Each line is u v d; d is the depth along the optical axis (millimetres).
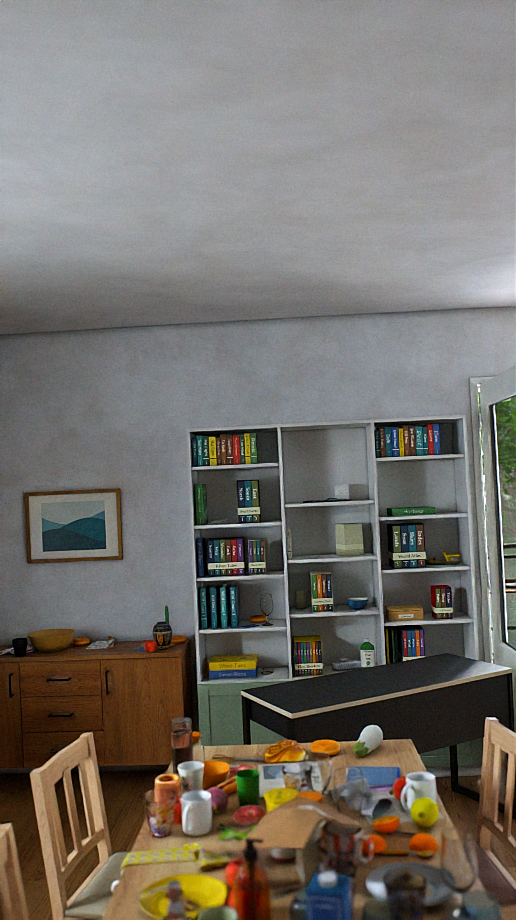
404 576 4687
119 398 4833
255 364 4802
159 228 3073
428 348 4758
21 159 2382
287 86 2025
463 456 4418
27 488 4840
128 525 4804
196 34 1771
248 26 1749
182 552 4784
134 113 2131
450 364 4748
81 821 4012
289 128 2266
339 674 3862
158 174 2551
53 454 4840
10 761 4374
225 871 1884
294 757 2608
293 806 1966
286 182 2670
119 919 1682
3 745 4379
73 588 4807
